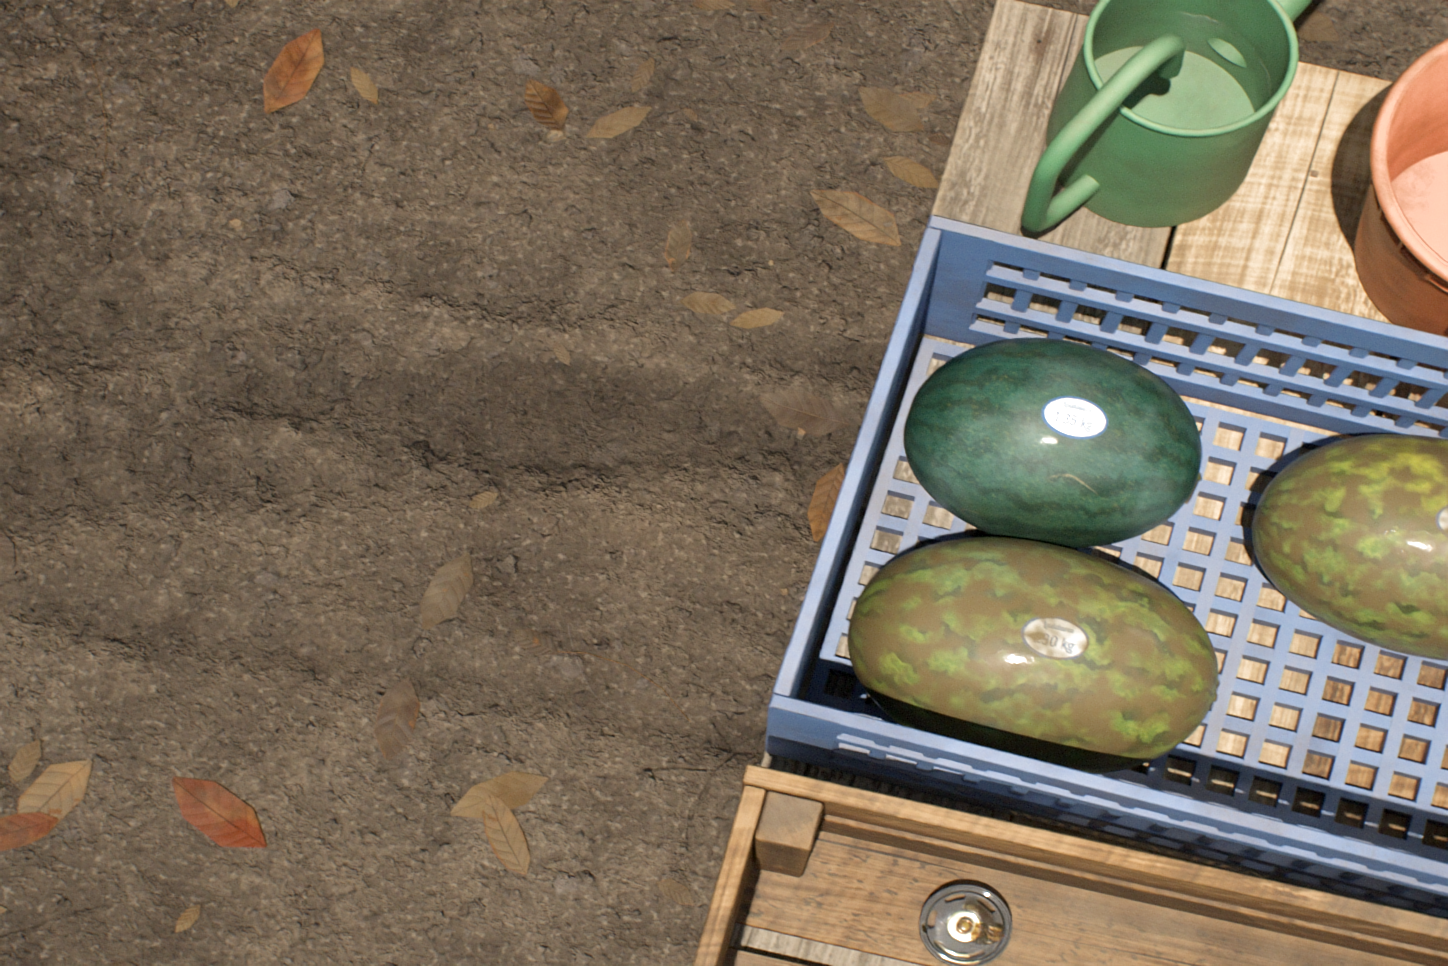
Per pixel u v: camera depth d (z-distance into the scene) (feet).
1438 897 4.312
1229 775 4.669
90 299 6.244
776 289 6.250
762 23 6.451
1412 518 4.322
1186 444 4.459
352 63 6.421
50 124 6.375
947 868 4.582
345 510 6.094
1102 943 4.544
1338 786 4.616
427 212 6.308
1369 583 4.353
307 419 6.158
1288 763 4.630
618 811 5.891
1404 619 4.374
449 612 6.016
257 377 6.188
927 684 4.293
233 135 6.366
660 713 5.955
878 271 6.263
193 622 6.017
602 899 5.834
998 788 4.387
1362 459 4.408
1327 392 4.592
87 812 5.891
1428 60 4.479
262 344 6.211
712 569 6.052
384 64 6.420
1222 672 4.676
